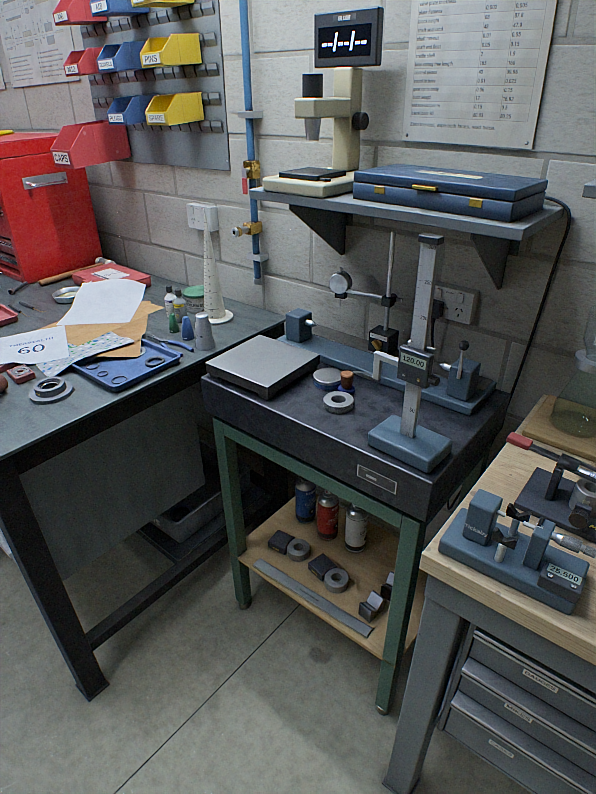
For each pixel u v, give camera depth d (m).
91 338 1.433
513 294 1.127
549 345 1.122
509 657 0.754
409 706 1.003
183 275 1.890
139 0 1.269
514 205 0.839
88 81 1.776
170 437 1.452
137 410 1.243
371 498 1.038
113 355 1.311
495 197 0.850
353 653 1.554
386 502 0.995
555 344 1.112
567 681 0.702
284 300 1.603
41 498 1.181
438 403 1.114
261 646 1.579
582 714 0.740
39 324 1.540
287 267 1.537
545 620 0.659
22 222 1.782
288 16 1.184
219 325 1.507
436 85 1.037
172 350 1.342
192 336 1.420
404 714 1.029
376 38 1.008
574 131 0.918
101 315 1.582
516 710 0.833
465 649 0.853
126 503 1.401
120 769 1.271
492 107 0.987
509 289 1.128
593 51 0.845
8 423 1.074
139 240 1.982
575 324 1.066
